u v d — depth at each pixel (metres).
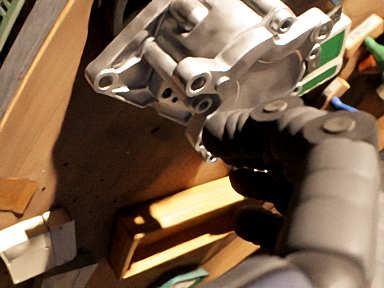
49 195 0.407
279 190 0.114
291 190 0.110
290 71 0.207
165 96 0.253
